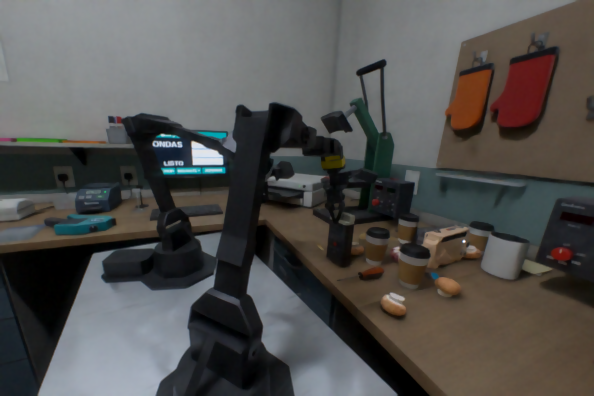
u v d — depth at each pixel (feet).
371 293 1.786
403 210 3.193
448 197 3.203
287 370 1.253
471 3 2.797
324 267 2.144
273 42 4.690
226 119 4.729
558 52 2.149
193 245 2.193
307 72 5.106
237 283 0.942
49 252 3.400
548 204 2.314
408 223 2.608
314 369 1.293
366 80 4.466
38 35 3.451
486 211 2.803
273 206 4.166
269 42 4.662
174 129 1.836
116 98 3.982
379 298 1.730
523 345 1.350
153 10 3.869
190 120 4.490
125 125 1.824
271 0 4.485
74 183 4.038
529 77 2.246
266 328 1.569
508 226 2.619
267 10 4.503
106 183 3.854
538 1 2.281
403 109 3.761
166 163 4.260
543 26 2.226
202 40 4.232
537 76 2.195
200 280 2.070
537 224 2.398
